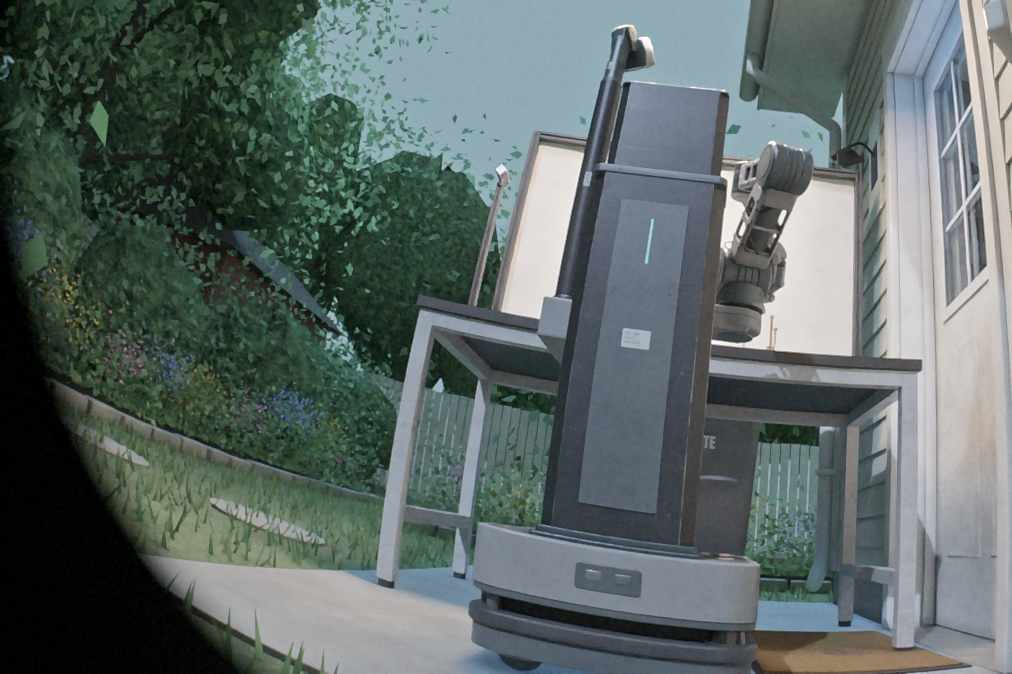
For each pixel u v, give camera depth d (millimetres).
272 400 4079
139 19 4194
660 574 864
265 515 1408
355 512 2745
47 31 2629
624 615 817
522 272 2313
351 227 12408
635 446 1006
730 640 820
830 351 2337
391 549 1176
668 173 1300
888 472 1974
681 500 966
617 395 1052
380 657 606
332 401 5457
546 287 2304
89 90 2811
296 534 1296
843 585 1815
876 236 2745
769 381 1631
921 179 2558
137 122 6302
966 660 1105
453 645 809
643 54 1675
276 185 5650
